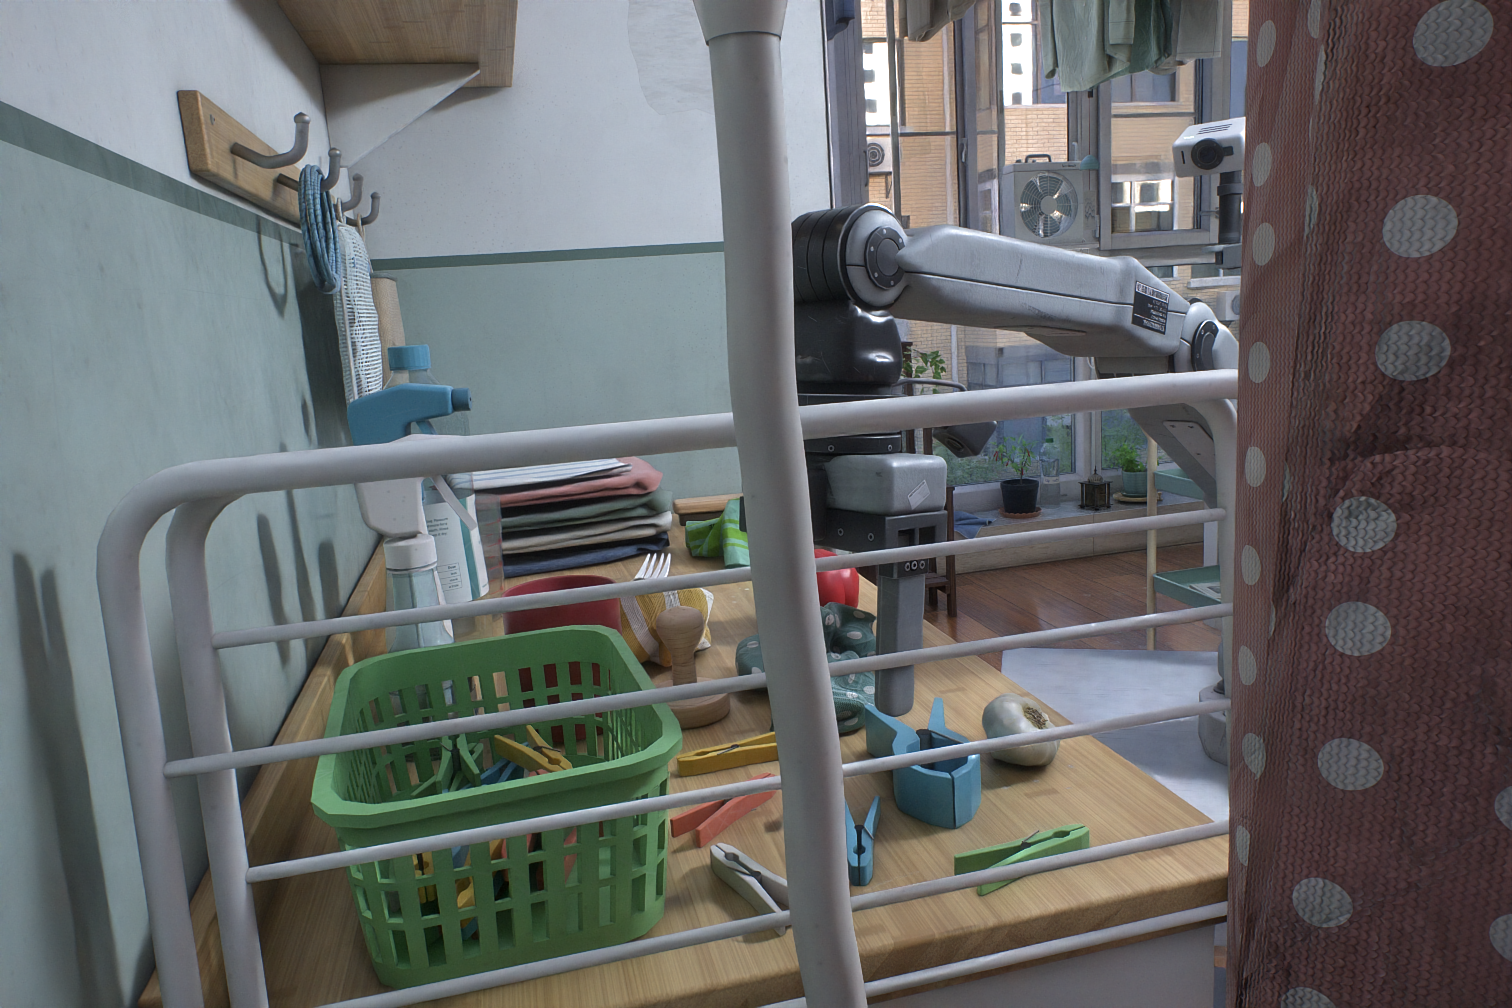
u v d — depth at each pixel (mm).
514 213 1374
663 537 1242
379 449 368
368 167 1321
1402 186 164
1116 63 3178
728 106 296
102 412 429
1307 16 218
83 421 408
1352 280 170
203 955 424
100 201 453
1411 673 175
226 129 646
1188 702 1159
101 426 426
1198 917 491
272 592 682
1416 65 161
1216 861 514
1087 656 1323
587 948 466
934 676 788
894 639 515
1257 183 240
